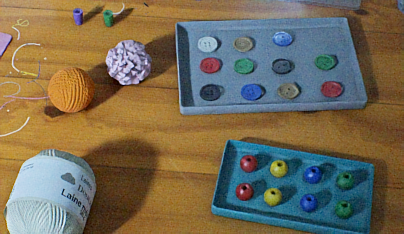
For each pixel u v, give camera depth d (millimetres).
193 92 870
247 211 774
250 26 935
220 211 765
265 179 799
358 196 788
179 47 912
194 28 931
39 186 703
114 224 764
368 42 930
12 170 802
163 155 818
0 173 799
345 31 935
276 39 921
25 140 826
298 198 785
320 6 967
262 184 795
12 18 941
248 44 914
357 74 889
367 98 856
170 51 913
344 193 790
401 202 789
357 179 801
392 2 975
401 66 907
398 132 845
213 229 764
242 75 888
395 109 865
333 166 810
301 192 790
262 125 847
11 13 947
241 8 962
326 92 870
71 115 849
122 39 923
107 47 915
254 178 799
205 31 931
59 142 826
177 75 890
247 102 863
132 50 853
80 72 833
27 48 911
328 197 787
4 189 787
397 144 835
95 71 890
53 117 847
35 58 901
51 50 909
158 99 866
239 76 887
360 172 807
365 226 765
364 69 902
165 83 881
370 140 837
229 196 785
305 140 835
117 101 863
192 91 871
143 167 808
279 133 840
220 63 899
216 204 778
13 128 836
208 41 916
